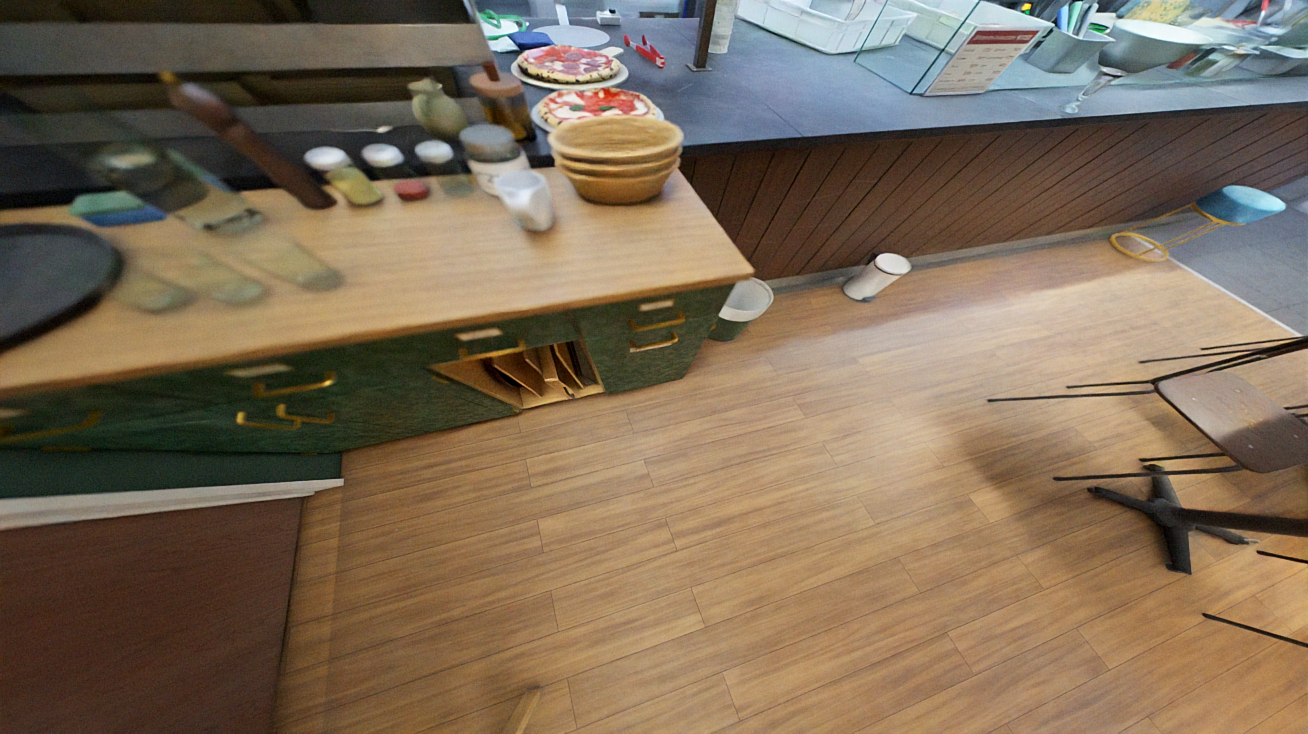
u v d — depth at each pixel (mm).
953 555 1104
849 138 818
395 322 454
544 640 926
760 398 1370
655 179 582
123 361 400
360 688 854
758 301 1330
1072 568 1106
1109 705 928
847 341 1558
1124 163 1348
